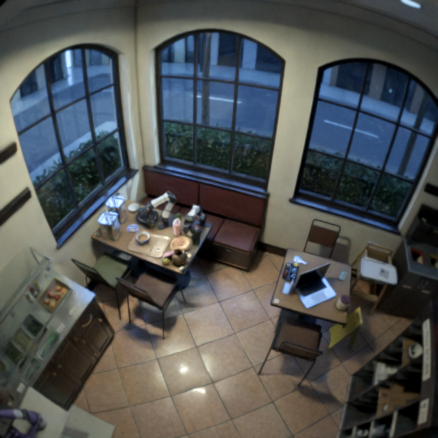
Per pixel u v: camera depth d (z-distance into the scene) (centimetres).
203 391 237.4
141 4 220.2
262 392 238.5
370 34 175.1
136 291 236.2
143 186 381.1
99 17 188.3
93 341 231.3
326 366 258.7
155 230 301.7
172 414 215.4
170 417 212.7
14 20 107.1
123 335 276.7
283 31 205.0
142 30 243.2
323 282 257.3
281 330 246.4
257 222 346.8
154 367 252.8
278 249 373.2
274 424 211.1
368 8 142.2
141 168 362.6
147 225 306.9
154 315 300.6
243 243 332.8
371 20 164.6
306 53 211.7
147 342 274.0
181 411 218.9
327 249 344.7
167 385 239.2
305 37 201.7
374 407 206.4
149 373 246.9
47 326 185.7
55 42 158.6
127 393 226.2
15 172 172.5
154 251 278.4
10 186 170.9
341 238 325.9
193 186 350.7
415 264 251.1
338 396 230.1
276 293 248.5
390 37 168.1
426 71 171.0
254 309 314.9
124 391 227.5
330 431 200.0
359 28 175.8
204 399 230.8
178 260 259.8
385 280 259.1
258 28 210.7
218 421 213.4
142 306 308.0
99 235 290.4
